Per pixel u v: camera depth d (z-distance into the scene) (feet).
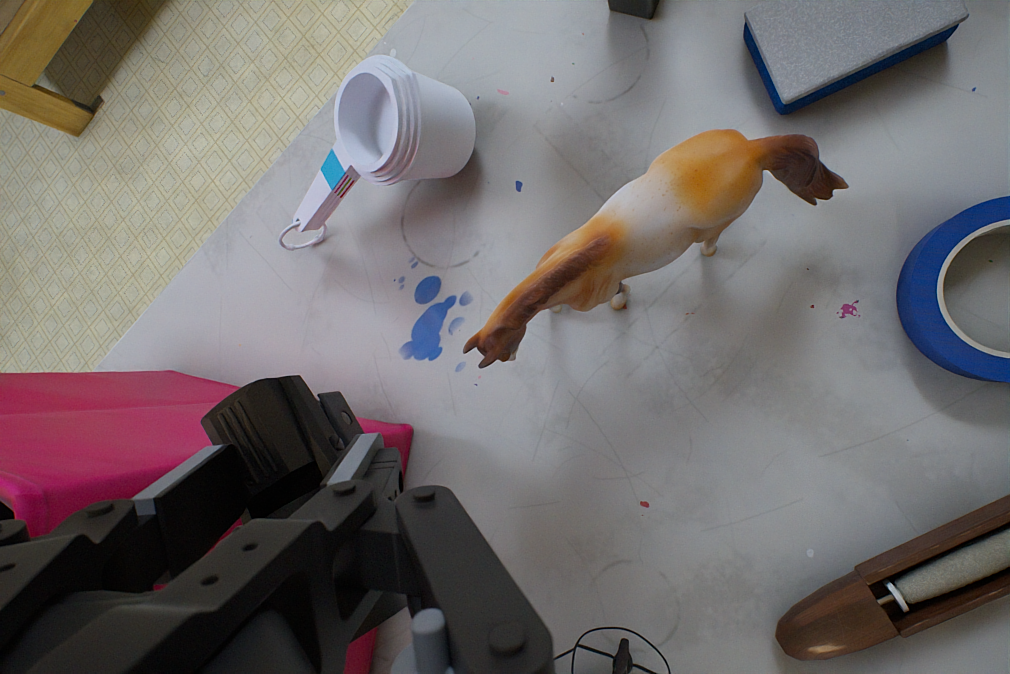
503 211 1.430
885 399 1.173
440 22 1.494
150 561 0.400
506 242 1.426
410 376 1.497
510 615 0.249
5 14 4.366
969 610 1.056
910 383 1.160
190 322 1.722
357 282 1.552
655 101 1.325
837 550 1.192
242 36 4.712
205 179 4.795
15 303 5.451
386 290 1.524
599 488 1.343
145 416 1.092
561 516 1.369
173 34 4.936
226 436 0.528
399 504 0.365
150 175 4.978
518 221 1.418
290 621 0.318
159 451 0.853
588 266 0.930
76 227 5.232
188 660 0.224
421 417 1.485
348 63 4.401
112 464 0.761
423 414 1.484
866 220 1.190
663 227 0.928
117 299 5.062
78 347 5.191
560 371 1.378
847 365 1.195
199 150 4.821
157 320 1.761
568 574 1.361
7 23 4.357
